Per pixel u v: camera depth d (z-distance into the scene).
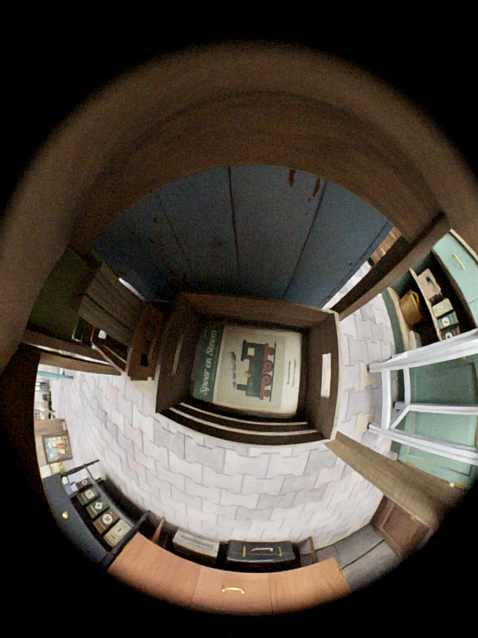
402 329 0.359
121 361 0.190
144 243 0.167
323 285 0.243
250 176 0.078
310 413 0.228
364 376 0.395
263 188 0.092
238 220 0.145
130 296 0.152
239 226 0.155
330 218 0.104
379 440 0.215
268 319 0.317
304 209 0.107
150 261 0.225
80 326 0.161
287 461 0.288
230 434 0.168
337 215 0.094
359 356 0.435
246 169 0.069
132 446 0.248
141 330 0.177
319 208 0.097
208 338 0.310
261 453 0.314
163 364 0.191
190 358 0.309
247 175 0.077
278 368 0.281
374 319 0.510
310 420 0.217
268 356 0.292
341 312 0.244
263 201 0.111
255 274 0.262
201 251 0.210
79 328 0.155
